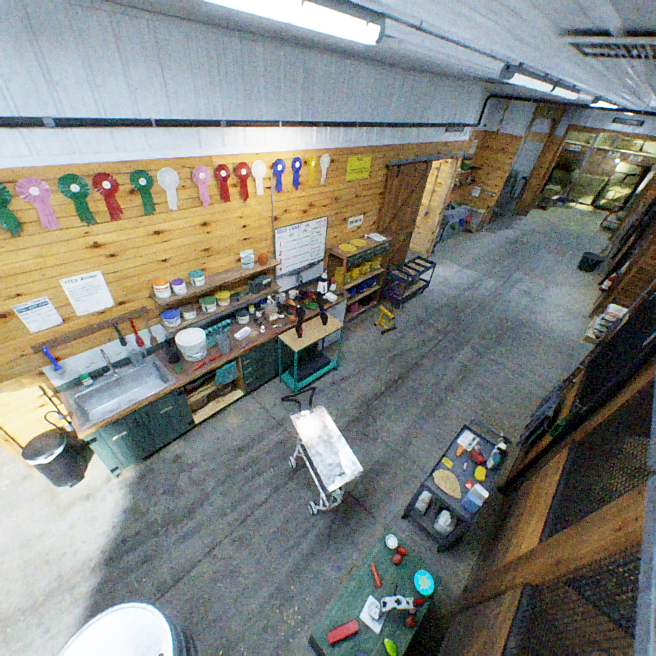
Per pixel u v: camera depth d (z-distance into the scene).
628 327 2.859
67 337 2.613
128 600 2.414
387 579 2.242
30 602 2.352
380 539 2.437
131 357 3.143
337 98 3.405
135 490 3.034
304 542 2.832
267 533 2.859
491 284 7.247
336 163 3.884
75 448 3.219
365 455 3.562
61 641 2.212
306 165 3.563
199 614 2.391
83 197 2.222
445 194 6.714
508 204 12.353
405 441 3.756
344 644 1.959
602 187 14.688
